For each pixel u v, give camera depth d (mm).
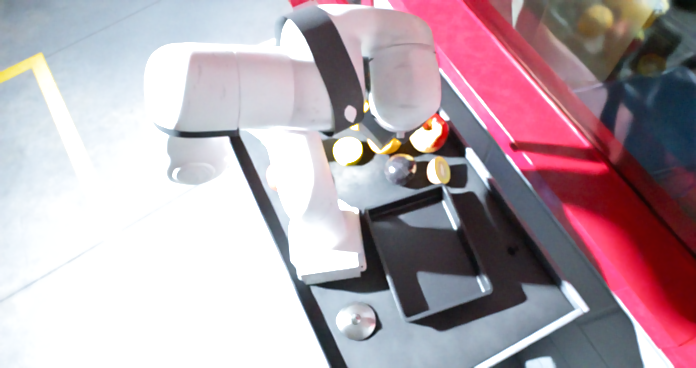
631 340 804
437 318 777
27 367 1628
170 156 426
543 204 877
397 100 454
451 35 975
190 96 365
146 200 1890
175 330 1643
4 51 2348
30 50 2337
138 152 2000
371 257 834
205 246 1778
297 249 772
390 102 457
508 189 990
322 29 410
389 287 807
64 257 1807
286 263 842
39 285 1763
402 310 748
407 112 460
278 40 466
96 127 2081
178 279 1727
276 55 400
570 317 734
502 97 894
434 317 778
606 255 742
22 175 1998
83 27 2380
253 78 384
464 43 962
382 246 837
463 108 1015
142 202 1888
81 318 1691
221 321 1644
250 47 400
